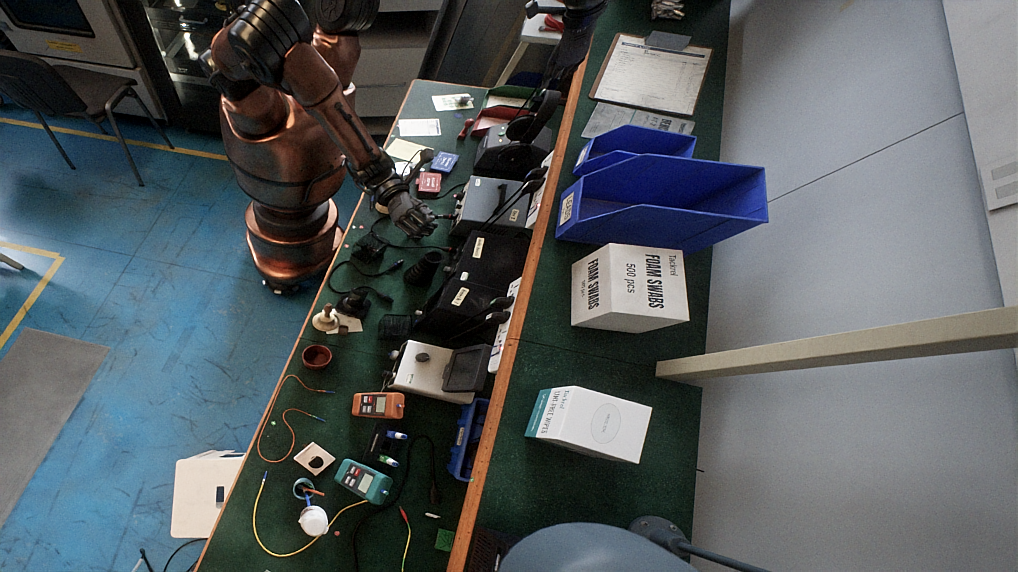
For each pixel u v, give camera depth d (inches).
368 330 40.91
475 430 36.79
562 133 30.35
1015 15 17.04
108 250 78.09
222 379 67.67
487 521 21.03
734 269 25.80
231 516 35.16
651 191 26.04
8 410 67.19
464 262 37.52
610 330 24.50
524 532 20.77
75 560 58.69
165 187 83.13
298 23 17.98
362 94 71.28
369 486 30.85
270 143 34.81
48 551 59.28
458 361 33.78
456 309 32.93
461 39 73.14
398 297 42.10
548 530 9.90
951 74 18.87
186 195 82.14
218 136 87.63
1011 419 13.49
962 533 13.53
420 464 36.04
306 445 37.06
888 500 15.44
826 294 20.23
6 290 75.81
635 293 21.79
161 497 61.31
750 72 31.30
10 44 87.37
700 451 23.23
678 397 22.89
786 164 25.21
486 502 21.35
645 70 32.01
